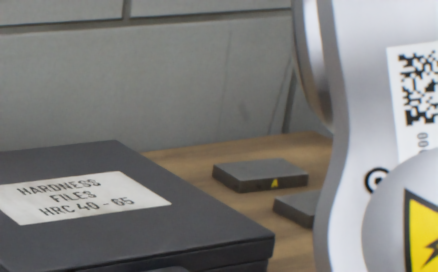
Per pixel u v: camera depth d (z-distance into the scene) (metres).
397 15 0.238
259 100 1.143
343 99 0.246
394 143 0.244
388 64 0.240
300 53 0.259
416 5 0.237
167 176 0.912
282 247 0.908
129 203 0.854
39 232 0.794
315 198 0.975
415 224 0.234
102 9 1.011
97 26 1.014
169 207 0.854
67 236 0.792
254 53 1.117
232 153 1.099
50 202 0.844
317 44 0.254
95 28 1.014
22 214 0.819
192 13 1.062
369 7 0.240
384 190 0.240
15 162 0.913
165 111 1.088
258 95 1.140
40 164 0.913
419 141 0.242
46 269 0.743
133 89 1.060
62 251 0.769
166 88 1.079
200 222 0.833
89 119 1.047
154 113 1.082
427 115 0.241
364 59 0.241
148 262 0.780
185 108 1.099
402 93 0.241
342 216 0.247
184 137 1.112
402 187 0.237
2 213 0.819
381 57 0.240
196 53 1.081
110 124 1.061
